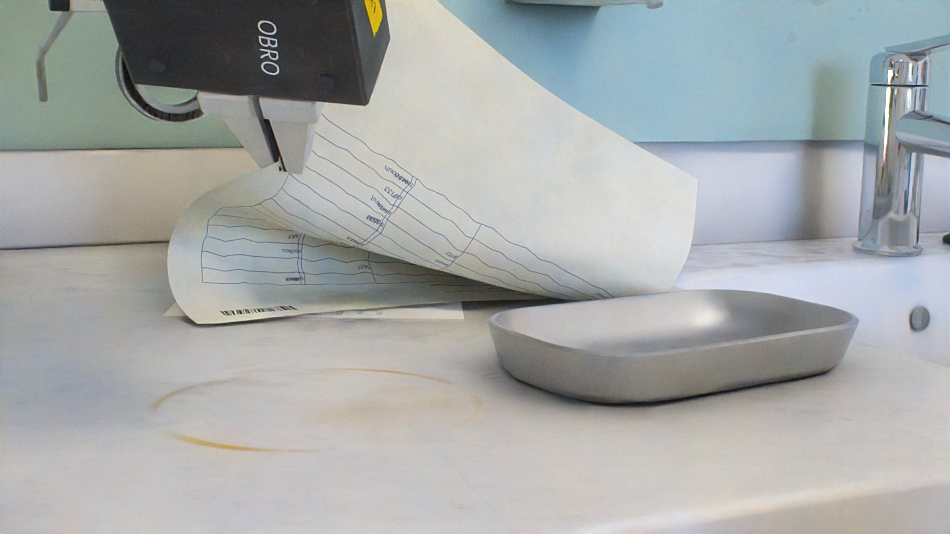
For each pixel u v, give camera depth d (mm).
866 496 384
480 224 606
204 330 575
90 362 513
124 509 351
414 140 596
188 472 382
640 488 376
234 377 494
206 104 525
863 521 385
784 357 491
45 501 356
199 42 492
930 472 398
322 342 556
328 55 484
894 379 512
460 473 387
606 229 626
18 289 662
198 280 626
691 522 358
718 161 1026
